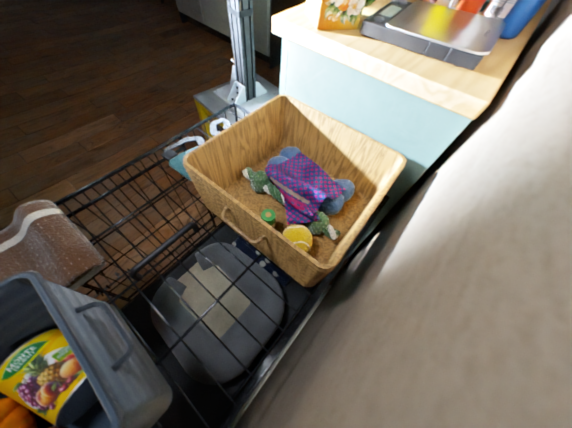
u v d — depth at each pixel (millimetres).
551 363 67
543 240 99
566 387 61
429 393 98
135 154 1444
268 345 917
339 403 167
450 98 365
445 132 406
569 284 77
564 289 78
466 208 196
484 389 79
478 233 149
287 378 433
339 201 493
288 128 585
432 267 177
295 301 1015
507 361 78
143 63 2023
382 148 454
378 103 450
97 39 2177
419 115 416
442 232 209
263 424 358
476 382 83
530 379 69
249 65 897
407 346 135
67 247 410
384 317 198
